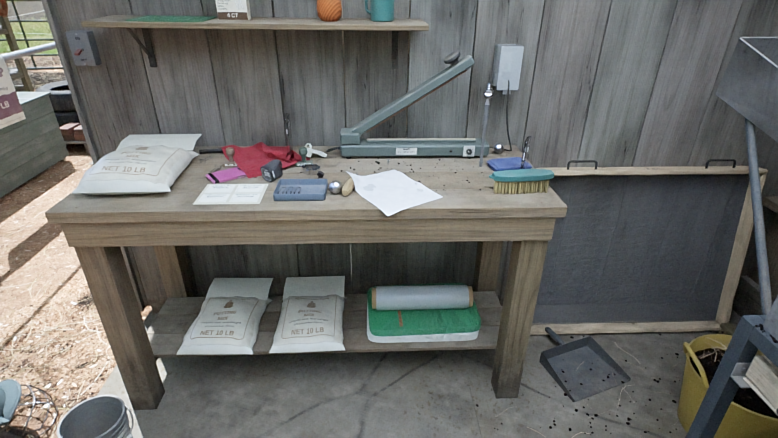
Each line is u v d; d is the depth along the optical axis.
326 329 1.829
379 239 1.482
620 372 2.014
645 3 1.733
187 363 2.034
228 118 1.862
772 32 1.805
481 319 2.011
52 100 4.296
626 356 2.102
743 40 1.260
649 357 2.099
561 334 2.222
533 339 2.190
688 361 1.684
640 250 2.160
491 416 1.811
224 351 1.778
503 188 1.509
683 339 2.205
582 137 1.972
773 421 1.483
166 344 1.858
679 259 2.294
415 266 2.241
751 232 2.238
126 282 1.607
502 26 1.747
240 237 1.455
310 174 1.645
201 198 1.462
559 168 2.010
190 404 1.845
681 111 1.936
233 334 1.805
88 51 1.680
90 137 1.859
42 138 3.784
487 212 1.442
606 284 2.346
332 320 1.880
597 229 2.117
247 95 1.823
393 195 1.498
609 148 1.999
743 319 1.116
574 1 1.718
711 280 2.365
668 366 2.053
